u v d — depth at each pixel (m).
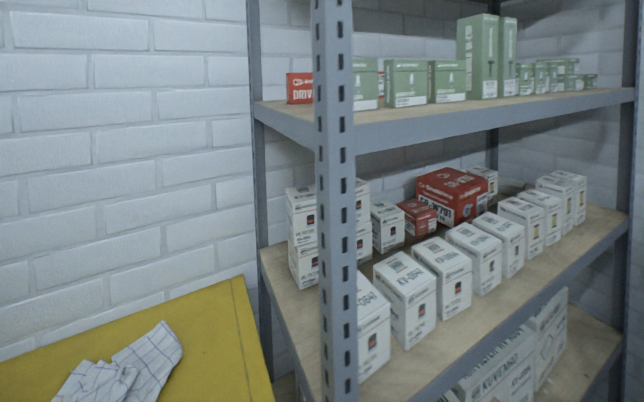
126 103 0.568
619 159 0.851
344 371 0.309
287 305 0.532
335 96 0.287
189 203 0.636
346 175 0.299
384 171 0.933
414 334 0.445
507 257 0.581
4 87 0.481
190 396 0.426
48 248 0.518
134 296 0.590
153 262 0.607
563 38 1.009
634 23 0.807
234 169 0.682
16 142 0.491
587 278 0.981
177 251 0.630
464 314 0.500
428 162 1.037
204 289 0.647
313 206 0.576
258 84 0.696
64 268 0.531
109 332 0.541
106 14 0.548
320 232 0.317
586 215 0.834
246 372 0.461
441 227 0.791
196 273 0.649
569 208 0.747
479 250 0.537
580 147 0.980
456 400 0.538
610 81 0.901
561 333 0.792
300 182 0.774
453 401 0.537
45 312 0.520
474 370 0.592
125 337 0.529
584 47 0.956
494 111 0.440
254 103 0.646
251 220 0.710
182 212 0.629
